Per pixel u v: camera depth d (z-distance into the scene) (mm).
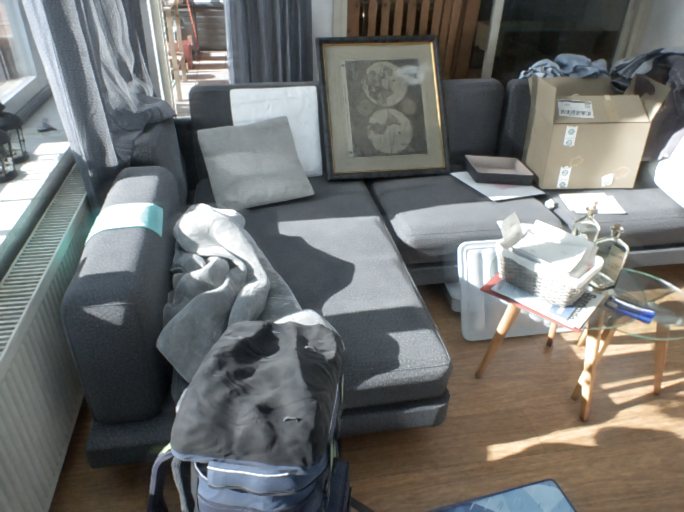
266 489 951
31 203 1722
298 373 1002
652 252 2447
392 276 1900
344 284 1834
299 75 3586
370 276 1883
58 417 1573
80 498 1610
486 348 2217
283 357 1083
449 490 1661
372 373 1531
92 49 1922
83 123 1934
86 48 1833
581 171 2495
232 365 1036
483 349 2212
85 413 1883
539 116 2551
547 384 2052
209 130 2385
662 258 2476
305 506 1023
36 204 1764
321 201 2373
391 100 2648
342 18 3477
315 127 2571
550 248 1717
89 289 1370
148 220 1690
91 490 1633
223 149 2347
